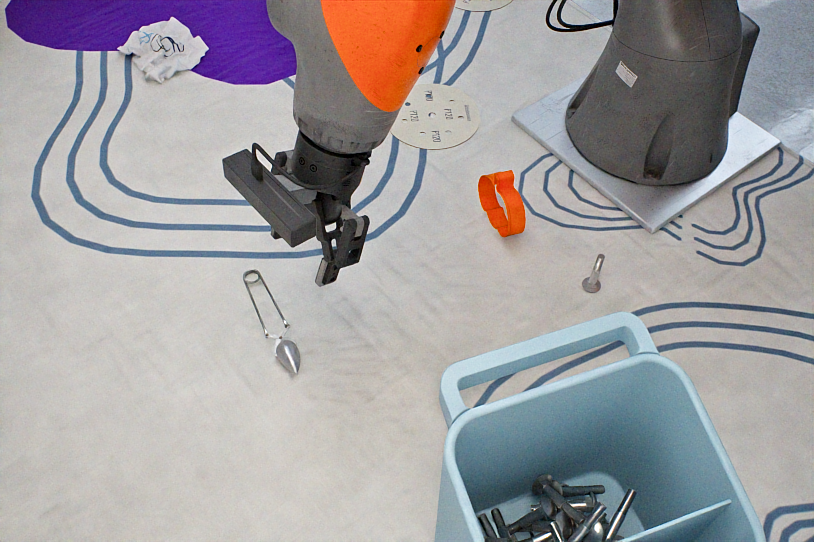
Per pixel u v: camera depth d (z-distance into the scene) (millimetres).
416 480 862
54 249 1046
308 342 966
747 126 1196
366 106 712
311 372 941
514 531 771
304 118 738
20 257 1037
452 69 1284
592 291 1013
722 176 1131
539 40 1334
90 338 964
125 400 914
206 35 1327
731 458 883
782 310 1007
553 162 1160
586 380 640
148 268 1030
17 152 1154
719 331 986
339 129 728
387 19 648
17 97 1226
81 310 989
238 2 1384
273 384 930
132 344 960
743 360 961
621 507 752
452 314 994
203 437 888
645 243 1070
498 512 788
